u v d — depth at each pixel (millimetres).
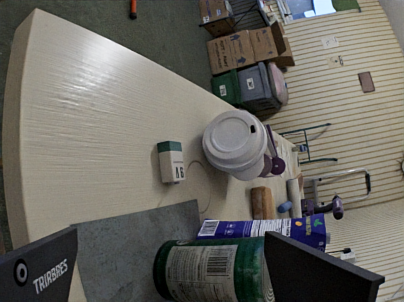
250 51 2664
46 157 168
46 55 175
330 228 2036
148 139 286
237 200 502
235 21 3075
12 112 158
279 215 851
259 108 2973
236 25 3065
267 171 564
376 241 1342
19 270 52
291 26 2950
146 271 239
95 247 191
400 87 2318
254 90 2555
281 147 1104
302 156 2875
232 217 465
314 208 1318
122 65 264
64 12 1103
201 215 363
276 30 2516
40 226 152
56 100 183
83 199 193
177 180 293
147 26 1827
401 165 2287
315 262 67
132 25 1654
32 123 160
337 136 2695
